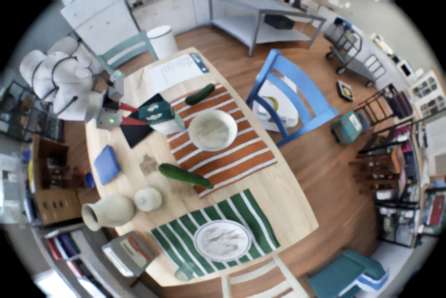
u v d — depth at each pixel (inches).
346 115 44.22
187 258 15.49
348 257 28.28
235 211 17.18
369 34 31.93
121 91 7.74
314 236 41.22
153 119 13.94
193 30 68.60
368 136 50.39
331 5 36.72
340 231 40.57
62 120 51.76
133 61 62.62
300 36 55.68
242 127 19.61
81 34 21.37
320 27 41.19
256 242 16.06
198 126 18.44
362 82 60.01
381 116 53.79
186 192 17.89
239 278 19.74
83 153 49.99
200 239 15.76
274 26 55.50
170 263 15.22
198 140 18.00
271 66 18.87
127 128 19.63
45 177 28.94
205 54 60.86
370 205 41.96
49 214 19.80
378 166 33.87
